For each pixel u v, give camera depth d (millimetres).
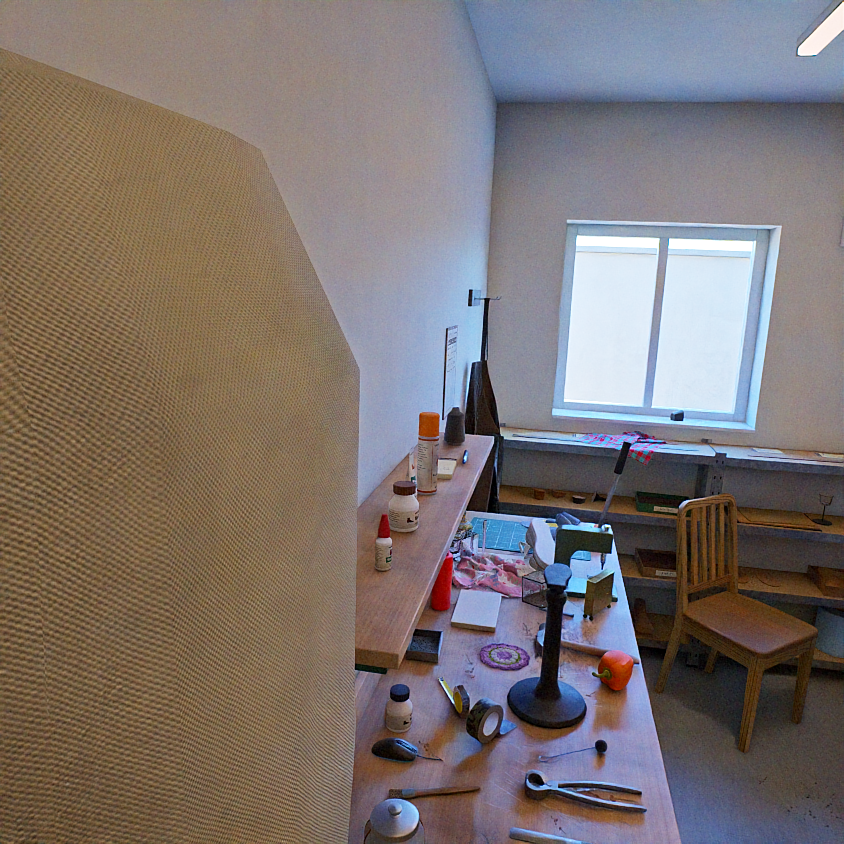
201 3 622
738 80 2696
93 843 142
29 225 129
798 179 3007
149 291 143
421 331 1797
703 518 2909
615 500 3347
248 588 168
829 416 3169
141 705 142
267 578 174
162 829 148
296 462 184
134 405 132
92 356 129
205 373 152
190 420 143
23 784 130
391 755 1240
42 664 128
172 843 150
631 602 3535
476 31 2317
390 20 1263
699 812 2295
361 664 817
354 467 227
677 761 2551
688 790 2399
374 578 976
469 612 1804
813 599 3047
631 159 3133
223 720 162
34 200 131
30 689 128
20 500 120
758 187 3047
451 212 2131
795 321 3121
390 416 1518
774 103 2969
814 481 3237
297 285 200
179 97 601
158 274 147
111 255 137
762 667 2547
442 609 1836
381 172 1286
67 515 126
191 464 145
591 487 3463
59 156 136
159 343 141
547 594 1378
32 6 427
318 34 915
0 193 126
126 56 524
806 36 2136
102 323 132
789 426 3213
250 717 171
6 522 119
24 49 424
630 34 2277
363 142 1157
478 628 1739
